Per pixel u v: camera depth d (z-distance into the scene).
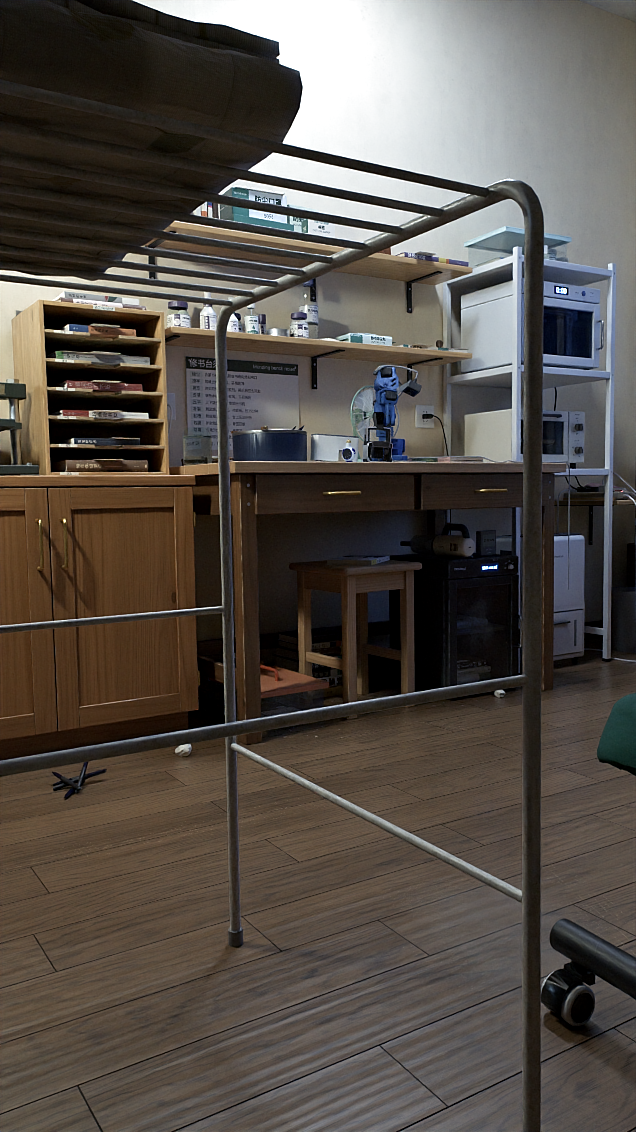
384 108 3.205
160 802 1.937
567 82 3.663
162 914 1.420
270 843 1.699
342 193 0.766
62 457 2.657
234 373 2.957
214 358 2.915
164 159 0.682
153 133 0.658
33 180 0.744
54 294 2.639
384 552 3.334
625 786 1.994
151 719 2.462
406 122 3.259
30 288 2.602
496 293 3.197
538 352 0.740
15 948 1.323
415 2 3.245
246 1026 1.119
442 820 1.803
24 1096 0.998
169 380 2.844
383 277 3.230
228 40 0.660
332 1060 1.050
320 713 0.654
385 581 2.675
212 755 2.280
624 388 3.967
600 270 3.271
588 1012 1.112
